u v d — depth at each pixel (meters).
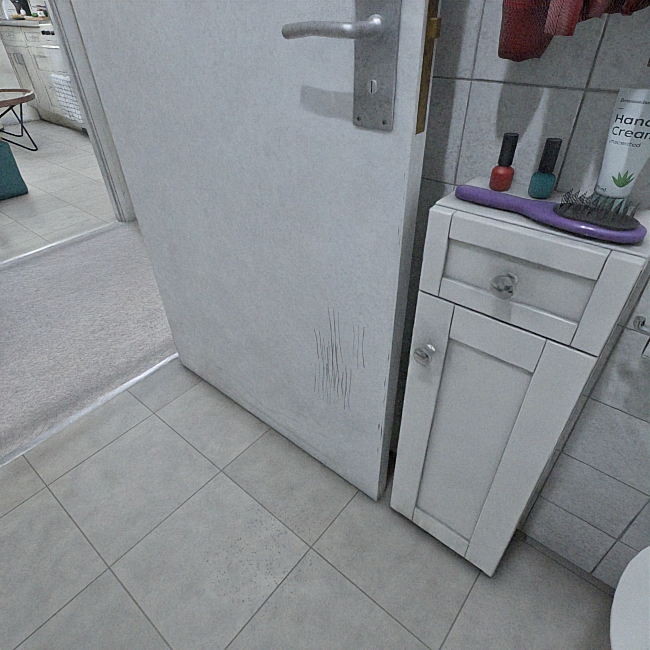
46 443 1.279
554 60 0.559
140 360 1.566
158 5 0.748
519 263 0.554
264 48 0.648
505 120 0.630
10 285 2.003
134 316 1.785
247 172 0.809
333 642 0.870
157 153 0.976
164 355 1.585
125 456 1.236
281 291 0.924
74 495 1.142
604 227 0.488
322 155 0.675
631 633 0.486
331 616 0.906
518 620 0.893
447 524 0.944
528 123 0.613
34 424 1.339
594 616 0.896
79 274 2.070
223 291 1.087
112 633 0.891
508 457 0.721
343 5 0.540
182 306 1.291
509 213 0.567
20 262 2.179
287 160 0.729
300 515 1.084
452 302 0.647
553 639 0.866
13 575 0.986
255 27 0.640
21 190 2.926
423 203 0.782
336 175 0.677
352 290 0.780
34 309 1.842
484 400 0.703
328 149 0.662
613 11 0.429
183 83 0.804
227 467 1.200
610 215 0.502
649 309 0.628
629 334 0.662
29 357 1.593
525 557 0.992
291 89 0.653
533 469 0.698
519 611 0.906
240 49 0.679
